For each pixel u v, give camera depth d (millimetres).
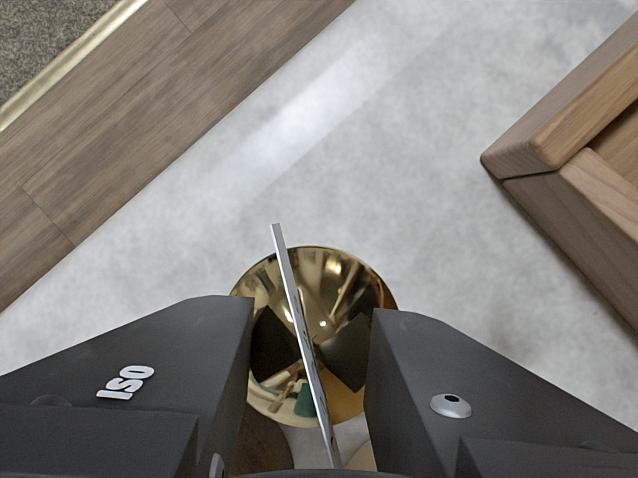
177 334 102
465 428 76
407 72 183
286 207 186
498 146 169
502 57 183
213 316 114
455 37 182
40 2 1066
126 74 1075
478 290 188
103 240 189
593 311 189
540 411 84
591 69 157
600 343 190
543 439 75
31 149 1083
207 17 1069
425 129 185
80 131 1082
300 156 184
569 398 90
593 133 141
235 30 1071
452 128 185
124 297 187
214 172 185
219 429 80
